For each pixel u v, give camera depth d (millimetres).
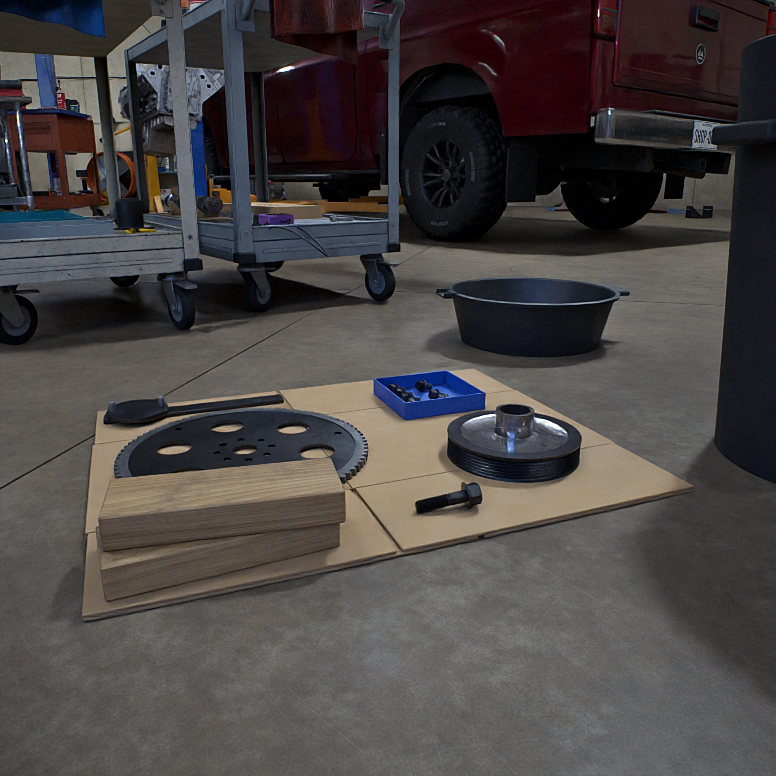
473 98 4078
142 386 1294
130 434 1028
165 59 2395
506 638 582
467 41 3734
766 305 840
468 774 446
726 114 4067
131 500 653
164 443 974
